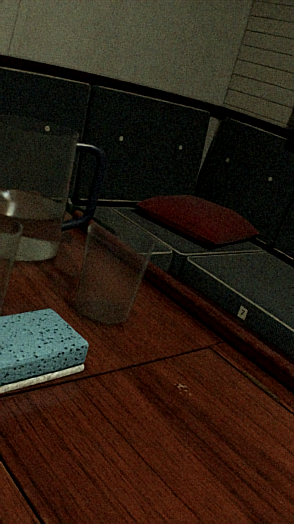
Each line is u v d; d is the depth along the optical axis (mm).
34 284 562
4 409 360
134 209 1991
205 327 579
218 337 564
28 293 538
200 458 368
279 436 418
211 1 1926
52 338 412
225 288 1516
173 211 1808
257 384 487
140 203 1874
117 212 1910
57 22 1571
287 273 1776
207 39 2013
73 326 501
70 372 422
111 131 1833
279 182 1952
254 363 529
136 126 1901
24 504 284
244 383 486
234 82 2196
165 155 2054
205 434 397
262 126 2012
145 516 301
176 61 1969
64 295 557
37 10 1505
